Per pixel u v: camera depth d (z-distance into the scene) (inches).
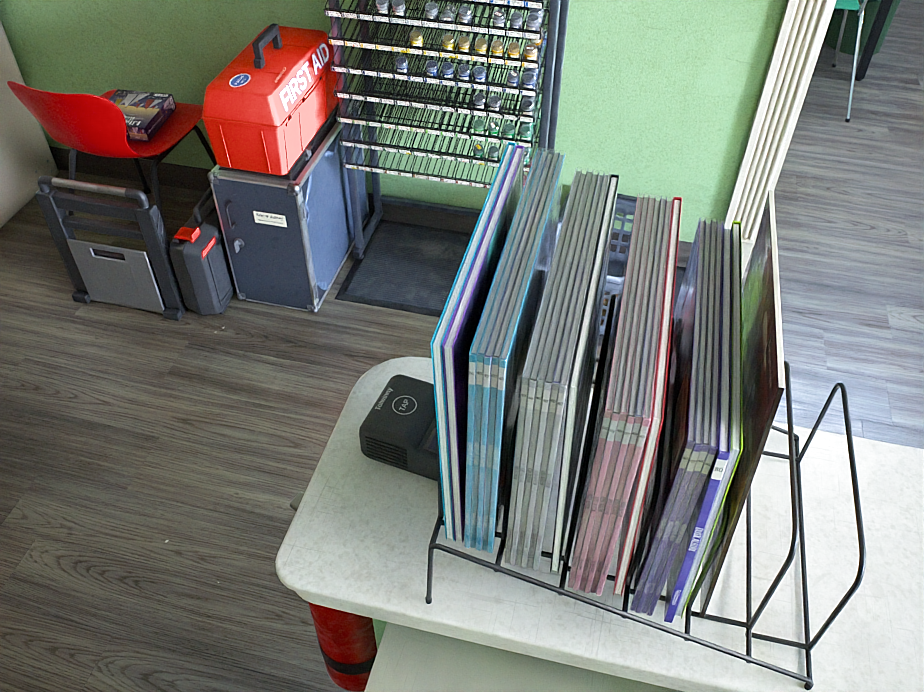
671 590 24.71
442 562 28.82
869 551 29.24
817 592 28.07
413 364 35.71
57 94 86.14
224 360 95.99
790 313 102.88
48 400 91.22
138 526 79.71
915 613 27.51
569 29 90.85
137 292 99.66
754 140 93.55
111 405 90.82
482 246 22.23
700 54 89.20
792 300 104.66
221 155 86.87
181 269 95.34
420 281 106.21
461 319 20.15
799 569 28.71
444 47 81.28
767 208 23.76
